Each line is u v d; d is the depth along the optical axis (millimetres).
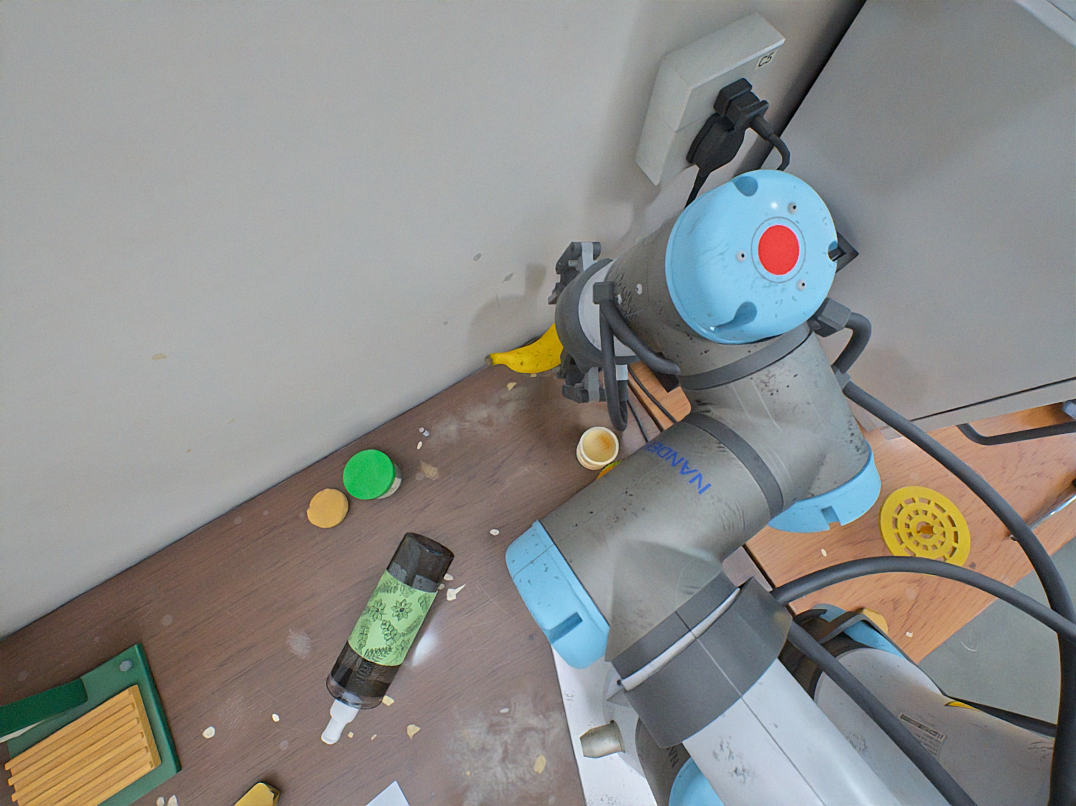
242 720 470
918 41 315
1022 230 319
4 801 451
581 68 263
